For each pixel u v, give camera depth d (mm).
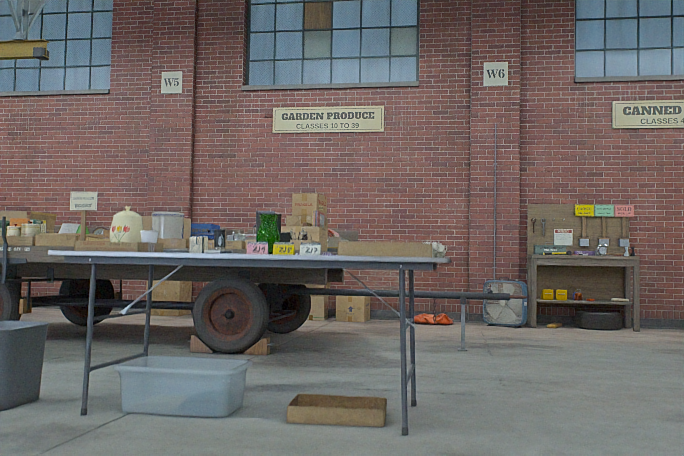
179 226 5695
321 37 9358
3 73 10147
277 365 4701
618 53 8692
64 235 5296
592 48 8749
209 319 5294
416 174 8877
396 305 8829
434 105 8886
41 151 9795
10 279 5366
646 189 8399
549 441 2790
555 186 8577
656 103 8410
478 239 8602
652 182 8392
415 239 8836
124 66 9649
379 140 8982
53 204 9719
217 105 9385
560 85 8638
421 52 8953
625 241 8286
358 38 9270
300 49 9399
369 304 8725
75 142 9713
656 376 4550
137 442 2649
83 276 5859
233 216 9262
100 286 7091
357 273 8937
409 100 8950
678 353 5835
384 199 8929
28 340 3288
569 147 8576
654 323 8290
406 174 8899
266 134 9247
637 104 8446
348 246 2928
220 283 5248
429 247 2882
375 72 9206
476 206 8629
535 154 8644
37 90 10038
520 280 8586
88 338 3094
